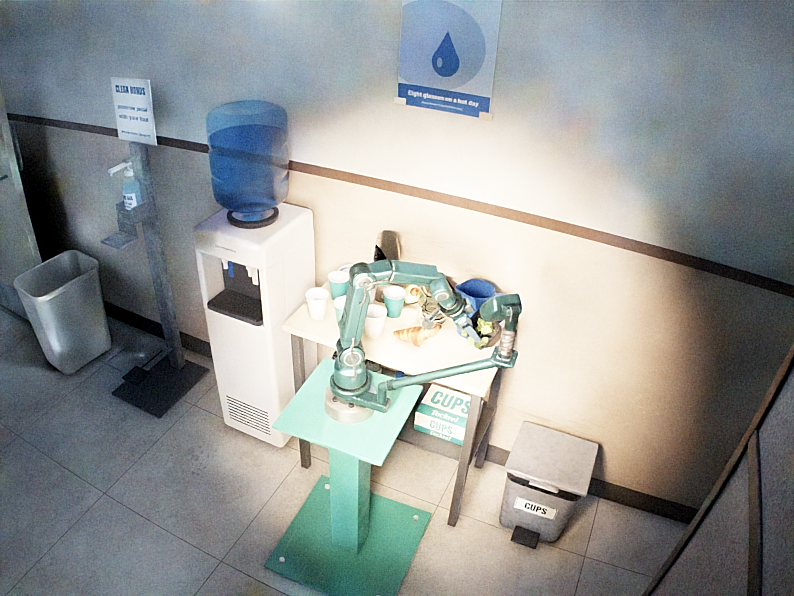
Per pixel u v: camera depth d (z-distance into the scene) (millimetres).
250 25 1871
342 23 1740
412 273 1455
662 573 983
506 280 1970
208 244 1978
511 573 1993
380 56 1749
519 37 1548
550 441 2062
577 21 1458
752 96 1350
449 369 1452
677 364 1846
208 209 2388
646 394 1955
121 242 2218
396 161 1916
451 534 2131
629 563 2018
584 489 1881
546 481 1911
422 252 2056
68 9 2158
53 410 2512
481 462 2378
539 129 1663
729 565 676
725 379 1792
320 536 2082
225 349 2233
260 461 2380
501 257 1934
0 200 2569
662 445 2030
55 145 2627
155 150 2349
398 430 1614
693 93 1420
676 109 1463
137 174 2236
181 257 2615
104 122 2398
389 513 2186
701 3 1291
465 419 2034
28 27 2311
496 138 1734
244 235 1939
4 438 2333
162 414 2547
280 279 2043
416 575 1980
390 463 2412
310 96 1922
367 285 1416
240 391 2332
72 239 2945
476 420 1827
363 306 1458
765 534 597
